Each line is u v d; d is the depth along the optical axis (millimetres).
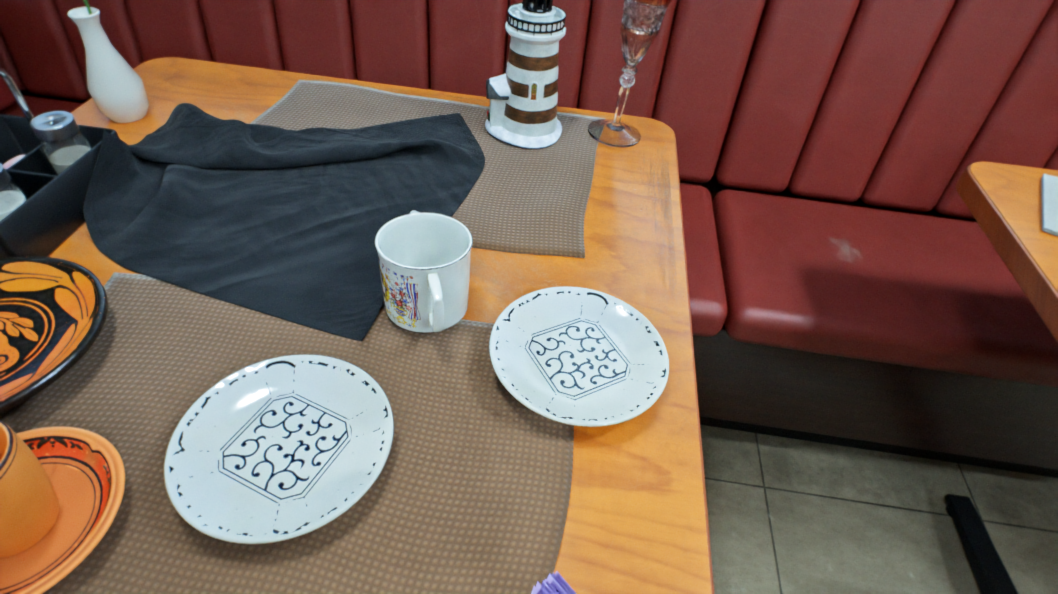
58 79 1308
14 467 333
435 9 1127
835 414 1208
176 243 580
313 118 764
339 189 659
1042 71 1067
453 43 1160
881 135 1170
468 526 403
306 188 655
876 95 1125
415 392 477
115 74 691
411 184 676
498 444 449
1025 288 669
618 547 402
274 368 462
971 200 780
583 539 405
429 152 719
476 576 380
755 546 1181
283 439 427
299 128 745
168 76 820
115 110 710
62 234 569
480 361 503
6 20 1240
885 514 1250
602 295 544
